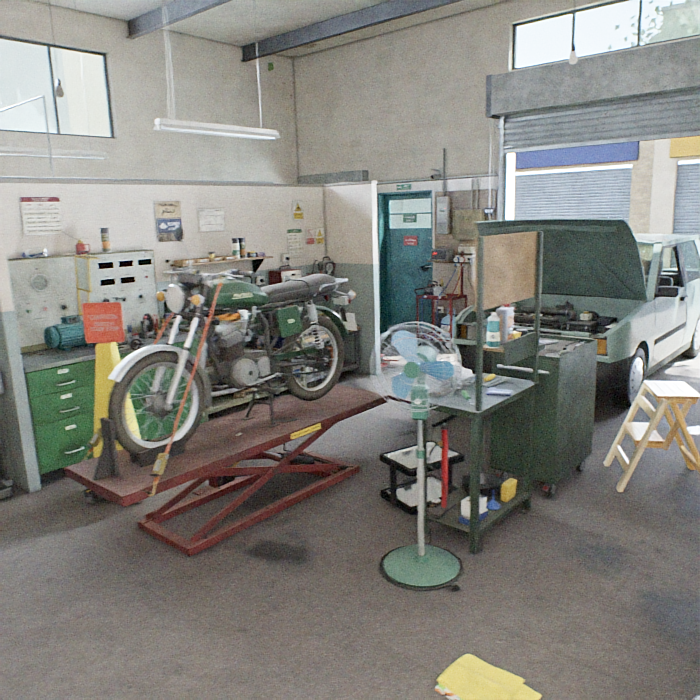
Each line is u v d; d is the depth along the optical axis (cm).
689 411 546.8
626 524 356.3
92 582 316.4
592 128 687.6
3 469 431.2
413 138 851.5
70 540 359.3
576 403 394.7
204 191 585.8
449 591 299.3
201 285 354.2
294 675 247.5
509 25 736.4
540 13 710.5
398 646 262.3
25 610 294.7
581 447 411.2
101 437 351.3
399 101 855.2
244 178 923.1
